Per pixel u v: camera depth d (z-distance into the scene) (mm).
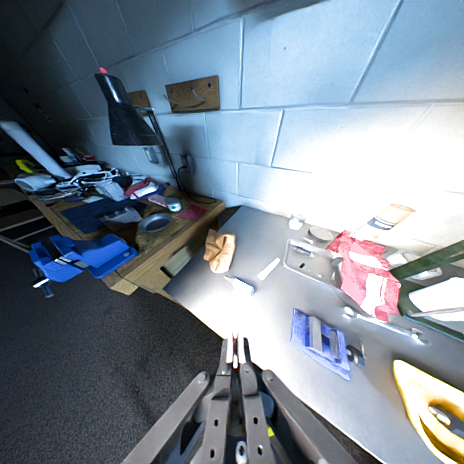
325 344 240
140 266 386
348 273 341
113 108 267
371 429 173
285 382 207
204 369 732
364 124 330
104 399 633
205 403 73
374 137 336
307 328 260
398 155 335
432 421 177
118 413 602
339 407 188
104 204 689
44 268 266
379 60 263
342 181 436
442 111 264
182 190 903
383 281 339
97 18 482
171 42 423
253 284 347
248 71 375
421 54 238
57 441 537
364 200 440
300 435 57
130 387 668
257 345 244
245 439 55
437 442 164
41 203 682
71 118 1126
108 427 571
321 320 282
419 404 190
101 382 677
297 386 204
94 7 462
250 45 339
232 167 622
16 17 675
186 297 313
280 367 221
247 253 439
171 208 637
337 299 320
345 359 199
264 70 357
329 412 184
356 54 272
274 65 342
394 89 277
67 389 652
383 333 265
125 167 1232
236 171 626
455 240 386
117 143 292
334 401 192
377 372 218
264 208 693
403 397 191
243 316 283
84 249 315
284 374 214
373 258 383
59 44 653
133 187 729
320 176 460
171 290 325
